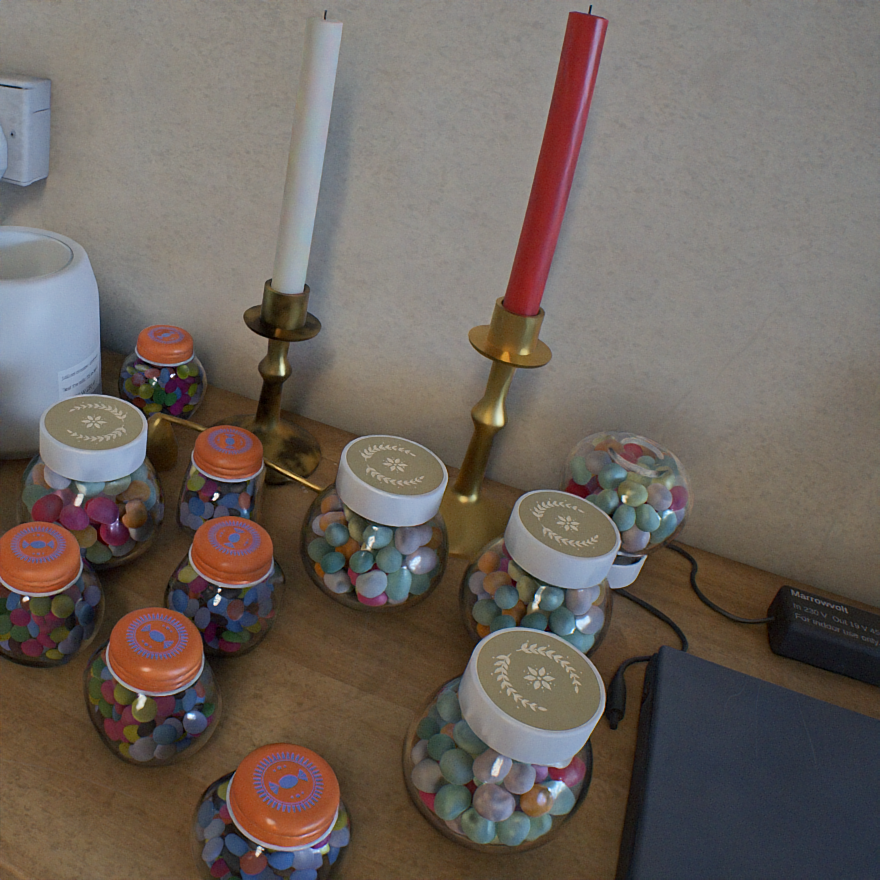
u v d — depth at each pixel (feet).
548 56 1.571
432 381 1.973
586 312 1.731
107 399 1.599
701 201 1.525
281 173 1.957
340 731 1.287
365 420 2.102
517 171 1.693
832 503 1.583
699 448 1.706
